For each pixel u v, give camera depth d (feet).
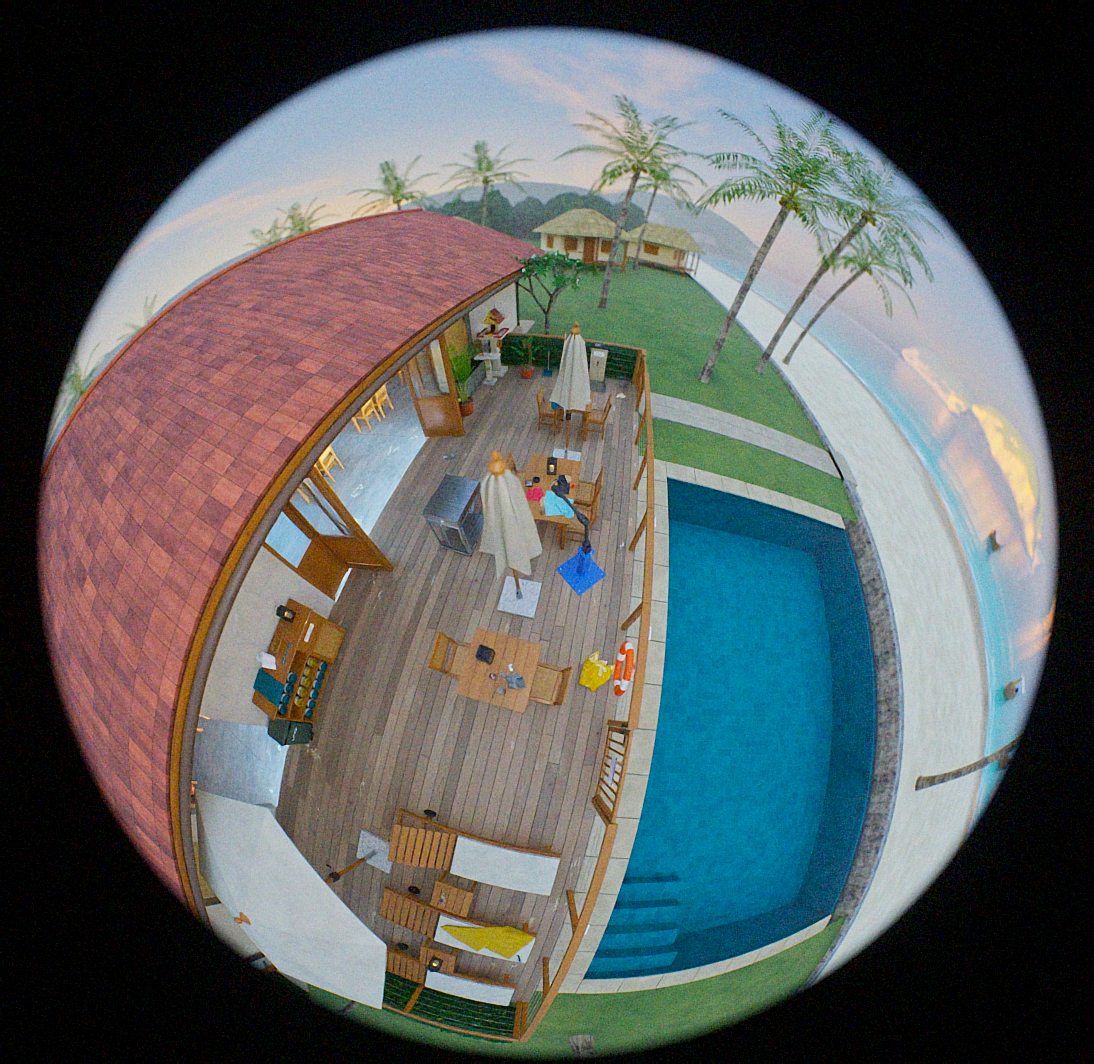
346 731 10.030
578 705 11.300
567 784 9.579
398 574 14.175
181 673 2.966
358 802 8.358
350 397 7.971
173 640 3.044
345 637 12.319
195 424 4.615
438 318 11.176
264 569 8.545
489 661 9.855
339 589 13.592
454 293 12.447
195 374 4.749
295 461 6.489
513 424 20.210
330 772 8.864
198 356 4.864
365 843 7.172
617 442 19.411
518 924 5.770
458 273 13.777
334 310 8.598
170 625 3.097
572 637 12.815
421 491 16.976
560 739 10.566
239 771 7.440
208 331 5.209
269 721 8.265
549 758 10.151
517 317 30.498
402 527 15.640
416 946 4.188
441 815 8.603
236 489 5.081
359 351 8.389
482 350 24.332
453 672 10.536
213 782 6.299
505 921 5.872
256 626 8.159
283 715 8.186
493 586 13.998
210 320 5.296
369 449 19.133
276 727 8.001
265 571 8.604
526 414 20.851
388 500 16.634
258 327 6.590
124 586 2.260
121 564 2.288
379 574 14.136
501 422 20.336
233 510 4.910
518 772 9.817
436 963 3.146
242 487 5.189
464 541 13.348
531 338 21.164
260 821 2.732
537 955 4.603
